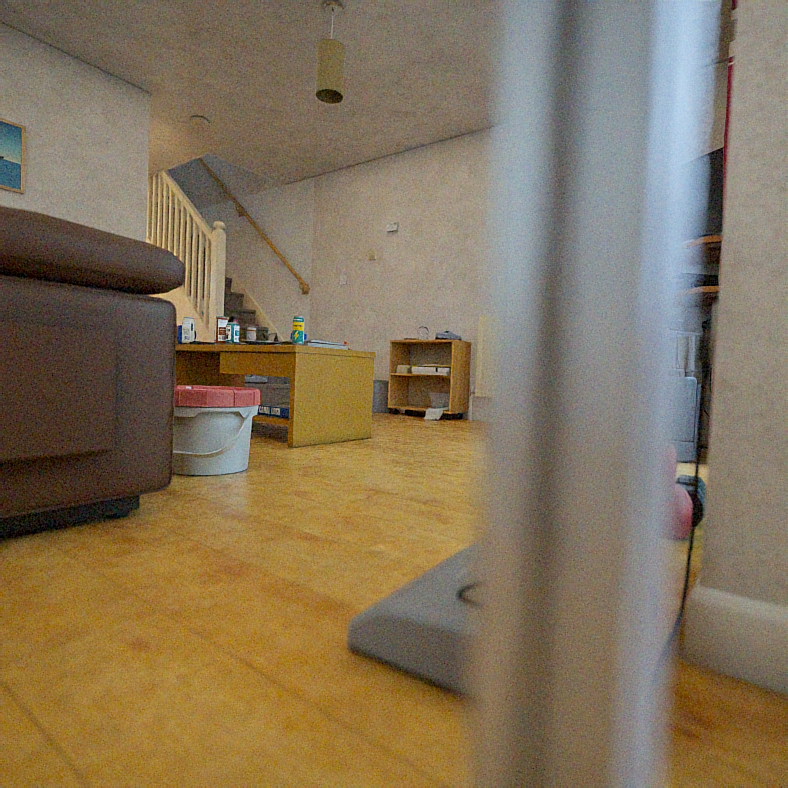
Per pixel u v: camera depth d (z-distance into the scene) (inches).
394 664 23.31
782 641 22.96
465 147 156.97
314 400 90.04
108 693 20.93
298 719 19.87
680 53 4.18
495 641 4.75
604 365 4.15
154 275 43.13
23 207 118.76
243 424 63.18
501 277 4.71
